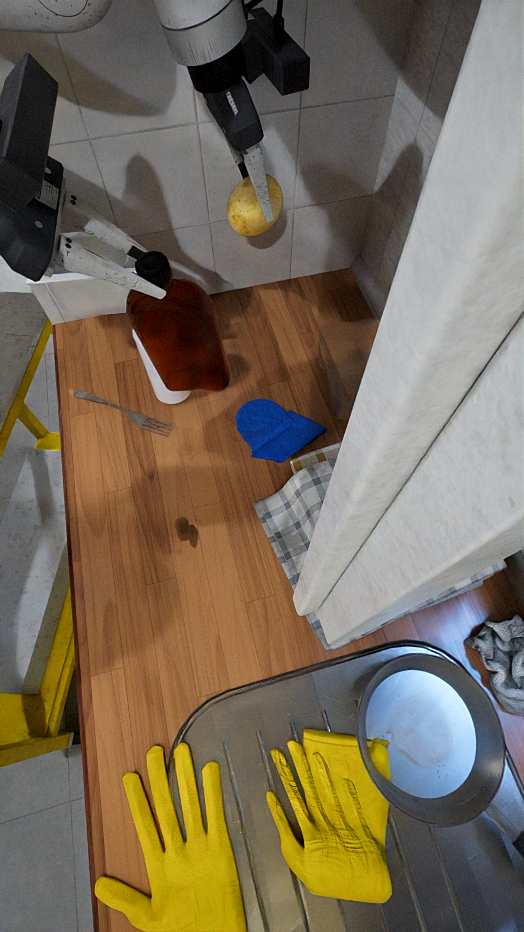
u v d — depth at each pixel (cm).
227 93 44.0
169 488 69.5
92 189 66.0
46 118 31.2
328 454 67.1
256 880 48.0
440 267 7.3
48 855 118.7
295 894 47.6
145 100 58.3
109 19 50.8
